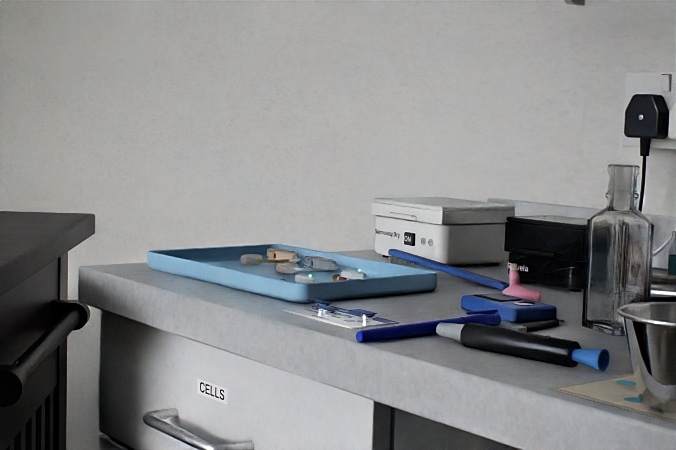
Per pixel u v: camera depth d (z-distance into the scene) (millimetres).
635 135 1298
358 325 889
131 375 1152
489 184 1558
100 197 2477
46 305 1478
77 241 1474
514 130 1519
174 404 1085
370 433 856
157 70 2265
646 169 1354
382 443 861
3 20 2876
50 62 2660
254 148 2003
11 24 2836
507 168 1531
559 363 770
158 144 2270
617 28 1381
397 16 1696
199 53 2138
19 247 1204
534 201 1494
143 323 1078
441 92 1627
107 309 1134
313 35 1860
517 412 703
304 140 1887
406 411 786
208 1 2109
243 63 2023
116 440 1198
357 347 825
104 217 2465
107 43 2431
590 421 658
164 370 1099
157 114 2270
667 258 1310
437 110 1634
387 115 1721
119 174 2404
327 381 854
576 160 1437
